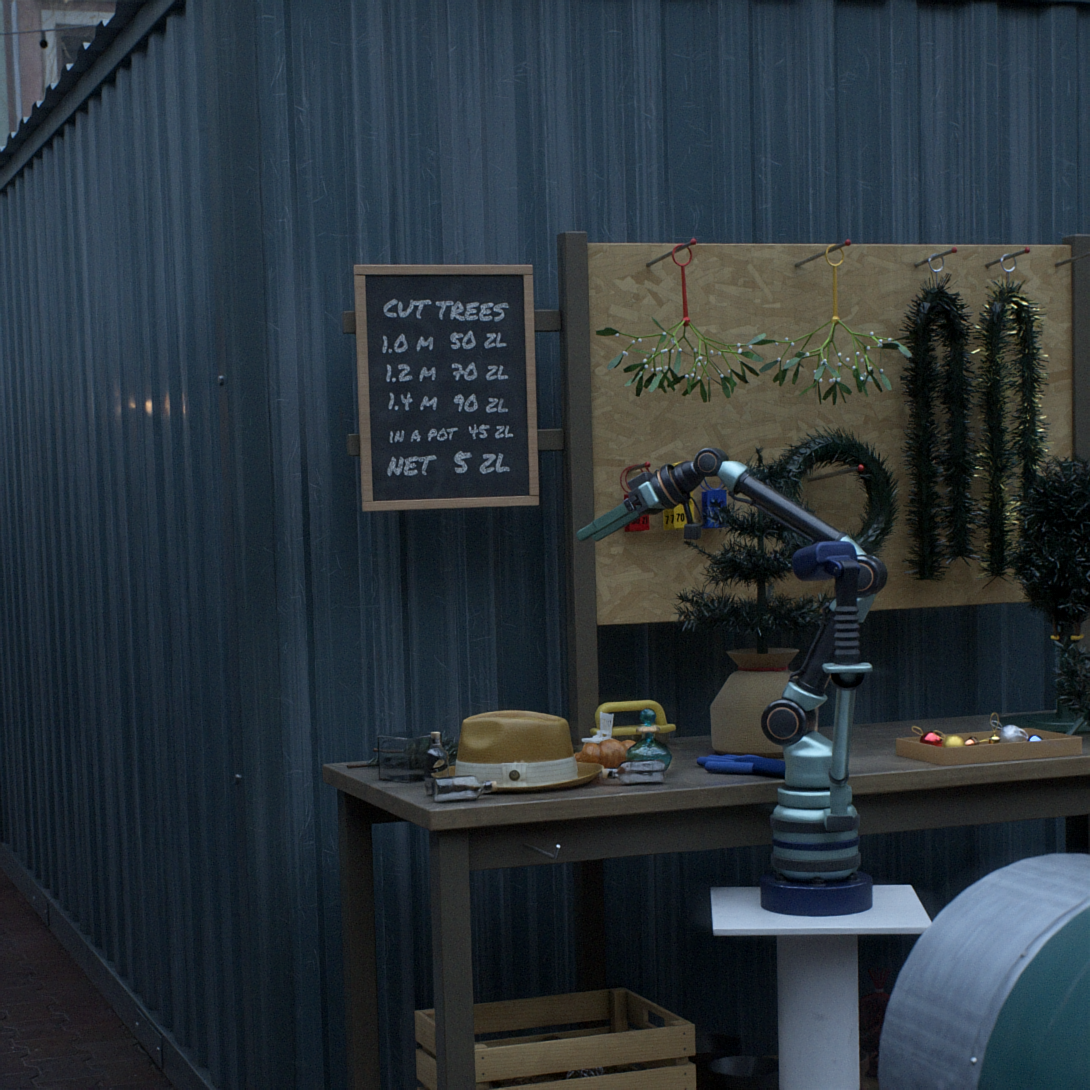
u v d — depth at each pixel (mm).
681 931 4415
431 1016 3785
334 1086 4216
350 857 3876
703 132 4307
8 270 6885
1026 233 4558
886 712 4540
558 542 4259
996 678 4600
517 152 4187
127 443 5124
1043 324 4230
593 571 4059
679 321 4087
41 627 6629
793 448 4184
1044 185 4557
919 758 3710
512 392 3998
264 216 4022
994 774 3649
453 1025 3395
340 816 3895
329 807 4168
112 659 5532
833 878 3390
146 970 5249
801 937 3403
